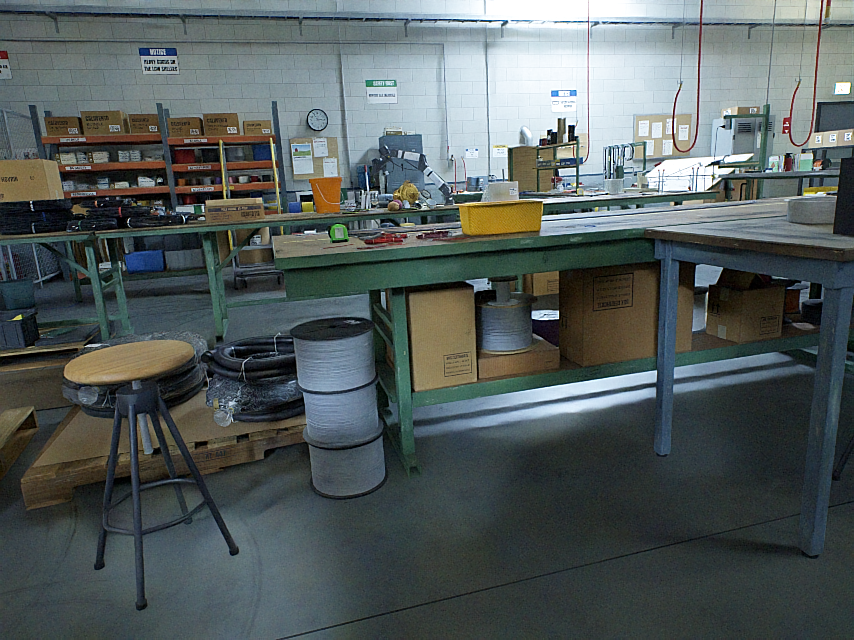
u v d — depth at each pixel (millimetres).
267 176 8317
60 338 4006
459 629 1422
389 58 8993
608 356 2400
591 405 2737
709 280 5546
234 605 1548
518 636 1391
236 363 2397
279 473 2250
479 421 2626
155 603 1574
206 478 2243
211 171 8661
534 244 1997
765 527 1755
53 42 7816
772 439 2307
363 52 8874
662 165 8248
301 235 2586
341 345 1921
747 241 1626
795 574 1550
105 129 7641
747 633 1365
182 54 8242
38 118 7439
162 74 8226
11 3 7609
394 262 1919
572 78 9846
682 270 2416
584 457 2242
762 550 1652
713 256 1833
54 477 2099
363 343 1975
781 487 1965
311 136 8930
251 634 1444
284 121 8783
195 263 6658
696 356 2507
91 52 7952
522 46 9504
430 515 1911
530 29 9480
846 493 1911
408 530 1836
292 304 5507
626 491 1990
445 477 2149
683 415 2572
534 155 7463
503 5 9284
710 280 5543
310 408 2025
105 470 2151
